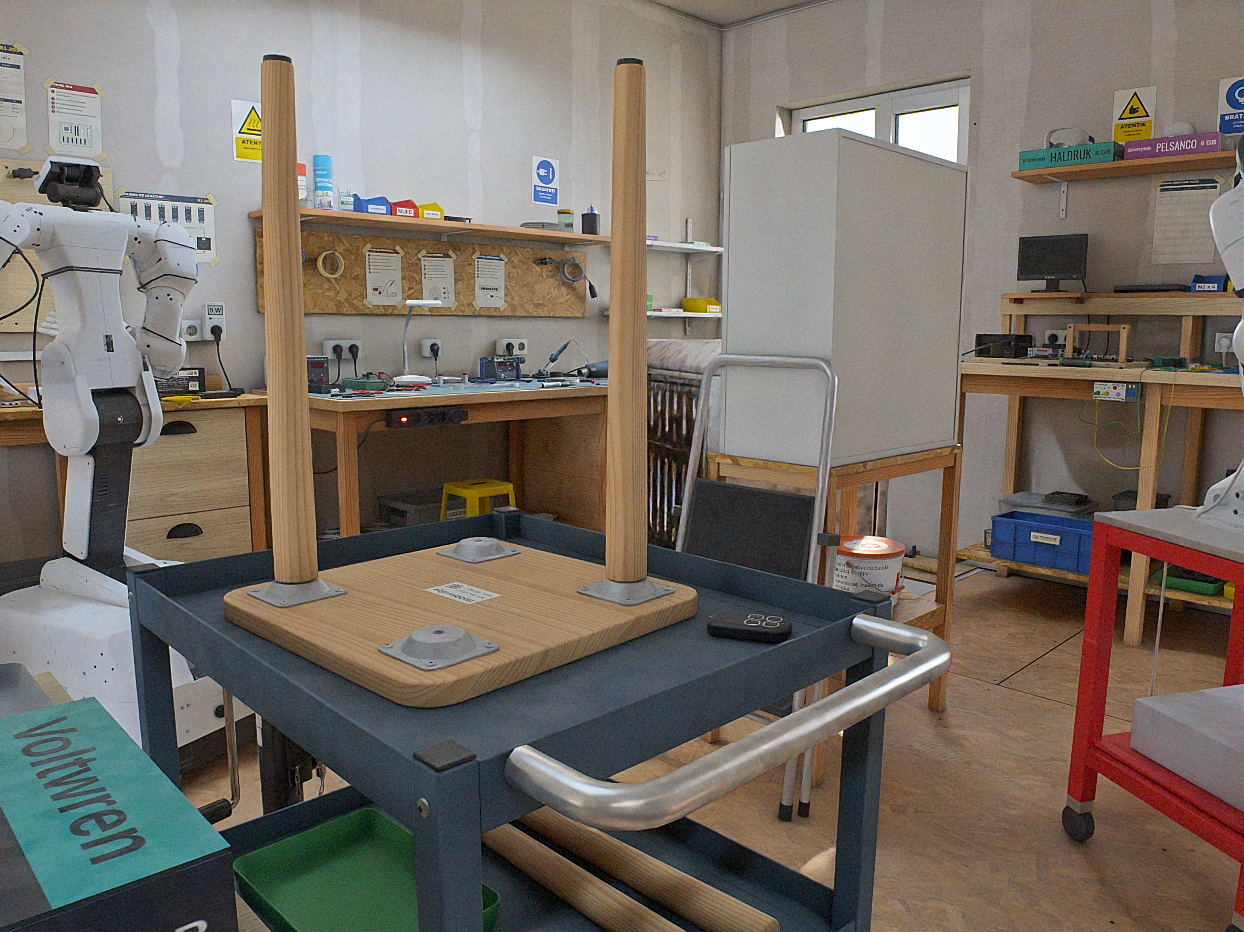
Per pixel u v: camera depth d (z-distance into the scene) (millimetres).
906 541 4151
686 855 887
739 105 4581
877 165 1955
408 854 867
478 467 3857
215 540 2705
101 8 2677
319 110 3199
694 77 4505
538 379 3576
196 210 2946
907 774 2082
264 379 3174
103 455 2119
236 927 385
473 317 3756
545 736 478
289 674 631
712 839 881
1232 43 3032
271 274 712
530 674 631
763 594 808
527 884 837
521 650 634
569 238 3794
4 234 1854
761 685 608
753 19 4465
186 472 2624
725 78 4626
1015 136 3613
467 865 448
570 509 3730
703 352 2686
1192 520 1647
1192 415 3196
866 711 536
